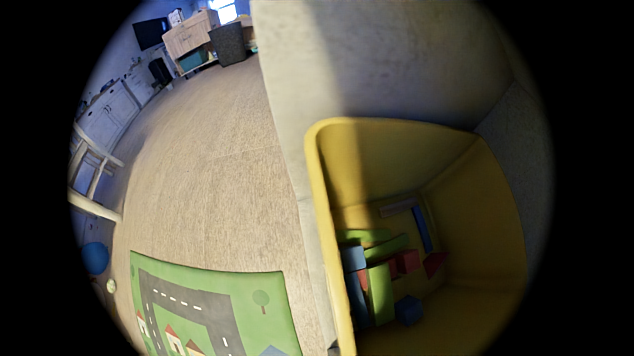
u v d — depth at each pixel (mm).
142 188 298
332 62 59
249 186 324
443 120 109
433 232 227
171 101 738
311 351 135
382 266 171
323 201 54
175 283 170
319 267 210
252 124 440
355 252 185
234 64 1022
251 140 400
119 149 494
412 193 276
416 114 101
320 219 51
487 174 103
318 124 76
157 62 956
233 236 262
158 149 408
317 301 177
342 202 227
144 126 593
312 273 204
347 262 178
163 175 333
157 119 592
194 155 376
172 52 624
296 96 77
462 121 109
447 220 195
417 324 94
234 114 480
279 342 143
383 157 122
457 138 106
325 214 52
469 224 137
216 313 159
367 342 100
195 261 218
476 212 124
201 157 371
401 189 238
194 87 797
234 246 251
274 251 253
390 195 258
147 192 292
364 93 81
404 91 78
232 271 223
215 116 486
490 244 81
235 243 255
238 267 229
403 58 53
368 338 109
